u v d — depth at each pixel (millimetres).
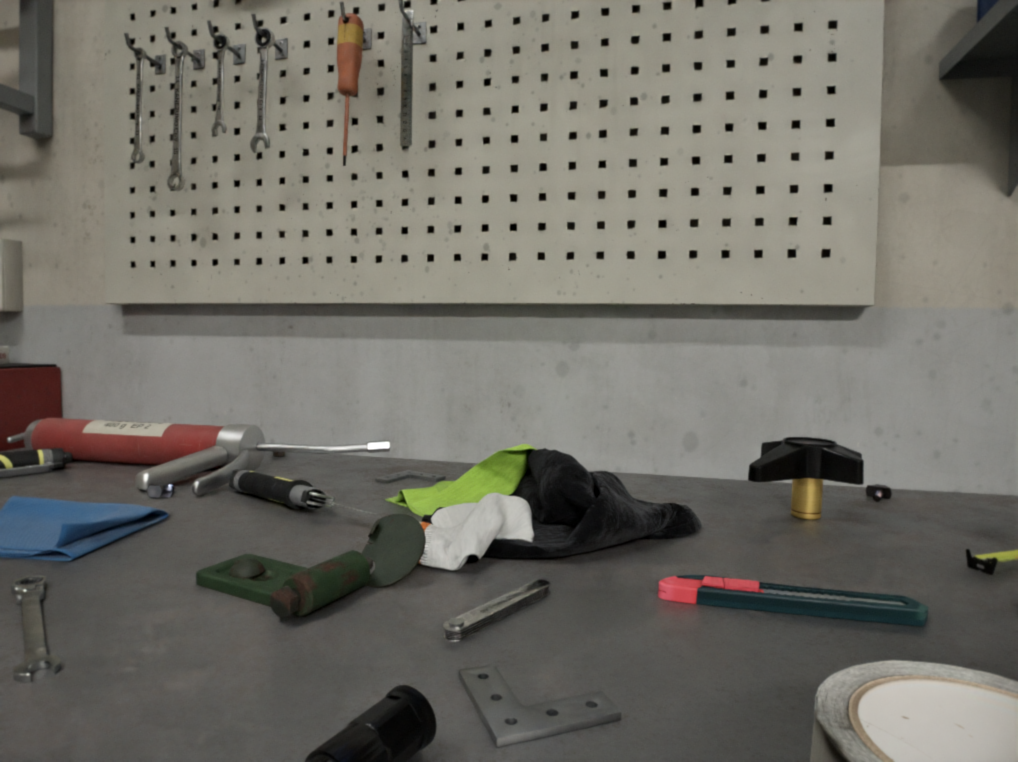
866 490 719
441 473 812
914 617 382
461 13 824
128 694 296
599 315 837
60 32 1018
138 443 800
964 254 731
